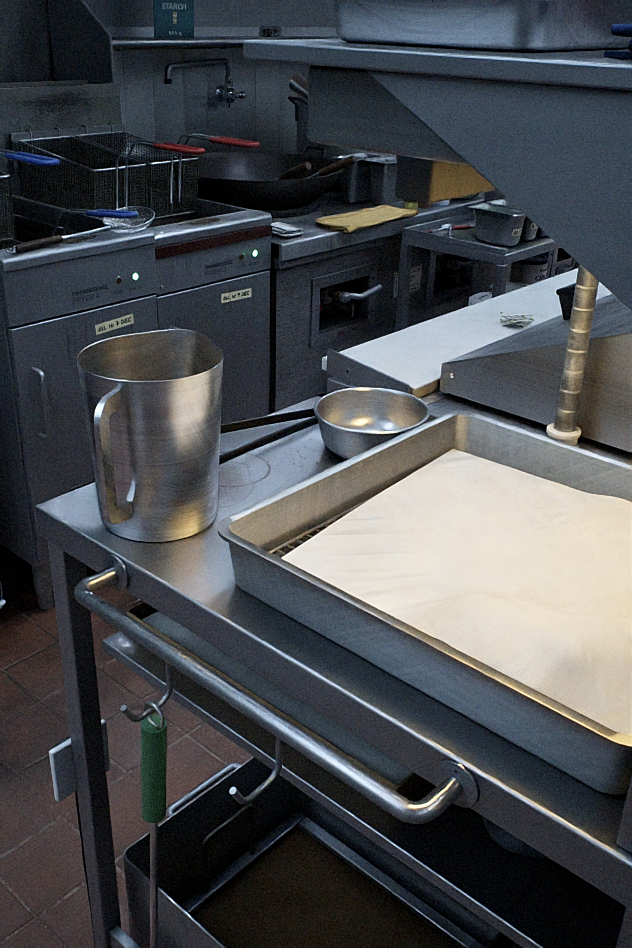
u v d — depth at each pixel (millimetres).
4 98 2514
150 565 936
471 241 2731
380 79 567
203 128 3429
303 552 916
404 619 808
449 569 895
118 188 2435
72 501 1050
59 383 2156
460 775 701
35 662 2215
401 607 832
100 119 2752
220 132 3495
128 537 976
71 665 1111
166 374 1039
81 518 1017
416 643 747
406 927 1431
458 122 540
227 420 2645
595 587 866
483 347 1343
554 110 500
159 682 1042
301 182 2765
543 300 1682
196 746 1978
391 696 768
